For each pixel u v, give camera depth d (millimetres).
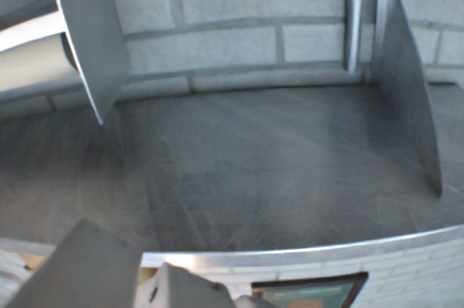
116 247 53
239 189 316
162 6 377
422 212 263
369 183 301
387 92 398
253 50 417
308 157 339
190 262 277
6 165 388
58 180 353
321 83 445
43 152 399
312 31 393
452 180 284
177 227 289
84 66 300
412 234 249
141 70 440
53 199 329
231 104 429
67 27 263
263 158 345
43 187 346
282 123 387
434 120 279
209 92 463
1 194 343
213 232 281
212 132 388
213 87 458
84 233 50
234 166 341
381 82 416
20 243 287
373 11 368
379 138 348
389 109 387
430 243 260
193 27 399
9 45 272
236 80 449
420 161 312
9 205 327
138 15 384
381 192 290
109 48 360
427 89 286
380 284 927
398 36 336
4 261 978
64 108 488
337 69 428
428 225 251
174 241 278
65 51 286
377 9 358
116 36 380
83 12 291
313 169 325
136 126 416
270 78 444
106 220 302
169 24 394
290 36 400
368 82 441
